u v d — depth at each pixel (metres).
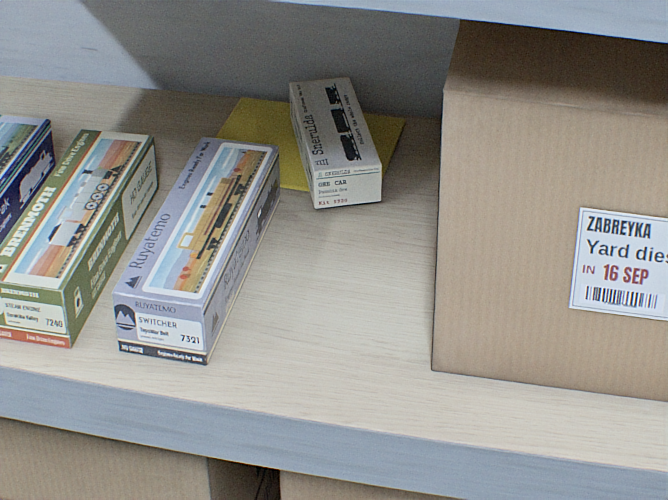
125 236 1.131
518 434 0.930
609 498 0.918
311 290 1.082
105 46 1.410
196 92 1.415
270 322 1.045
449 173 0.893
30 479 1.135
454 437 0.928
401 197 1.207
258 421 0.957
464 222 0.912
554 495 0.928
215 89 1.407
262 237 1.144
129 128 1.325
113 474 1.103
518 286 0.931
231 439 0.974
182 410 0.970
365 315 1.052
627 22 0.721
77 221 1.065
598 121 0.844
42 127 1.206
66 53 1.427
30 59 1.442
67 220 1.066
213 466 1.089
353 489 1.049
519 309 0.941
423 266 1.111
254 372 0.991
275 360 1.003
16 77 1.434
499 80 0.871
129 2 1.372
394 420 0.944
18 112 1.360
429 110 1.359
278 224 1.168
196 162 1.146
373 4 0.754
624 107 0.840
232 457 0.985
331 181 1.169
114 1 1.376
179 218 1.068
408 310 1.058
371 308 1.061
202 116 1.345
